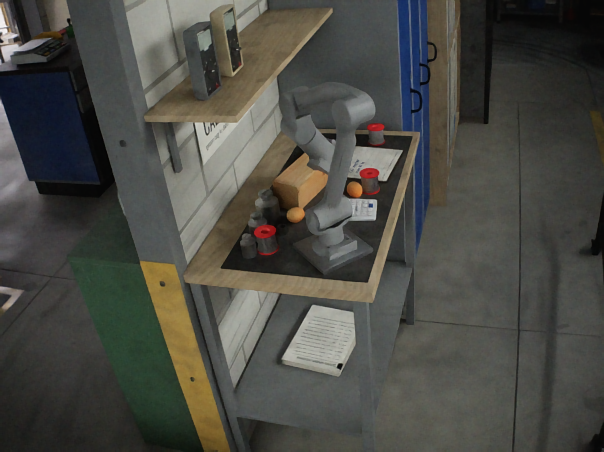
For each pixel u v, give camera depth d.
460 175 3.686
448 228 3.250
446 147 3.226
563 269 2.857
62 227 3.714
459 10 3.810
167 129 1.523
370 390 1.730
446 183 3.360
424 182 3.088
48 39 3.715
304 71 2.227
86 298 1.888
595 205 3.261
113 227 1.907
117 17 1.281
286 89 2.288
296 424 1.922
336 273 1.591
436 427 2.213
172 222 1.592
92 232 1.896
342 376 2.067
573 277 2.799
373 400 1.788
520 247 3.047
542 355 2.430
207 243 1.775
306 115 1.526
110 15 1.261
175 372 1.966
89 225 3.696
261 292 2.278
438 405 2.298
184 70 1.603
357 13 2.049
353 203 1.825
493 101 4.525
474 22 3.859
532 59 5.190
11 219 3.878
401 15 2.097
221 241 1.775
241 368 2.137
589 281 2.760
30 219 3.846
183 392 1.943
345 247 1.619
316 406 1.971
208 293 1.736
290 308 2.387
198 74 1.410
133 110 1.384
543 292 2.744
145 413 2.170
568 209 3.262
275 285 1.589
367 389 1.731
